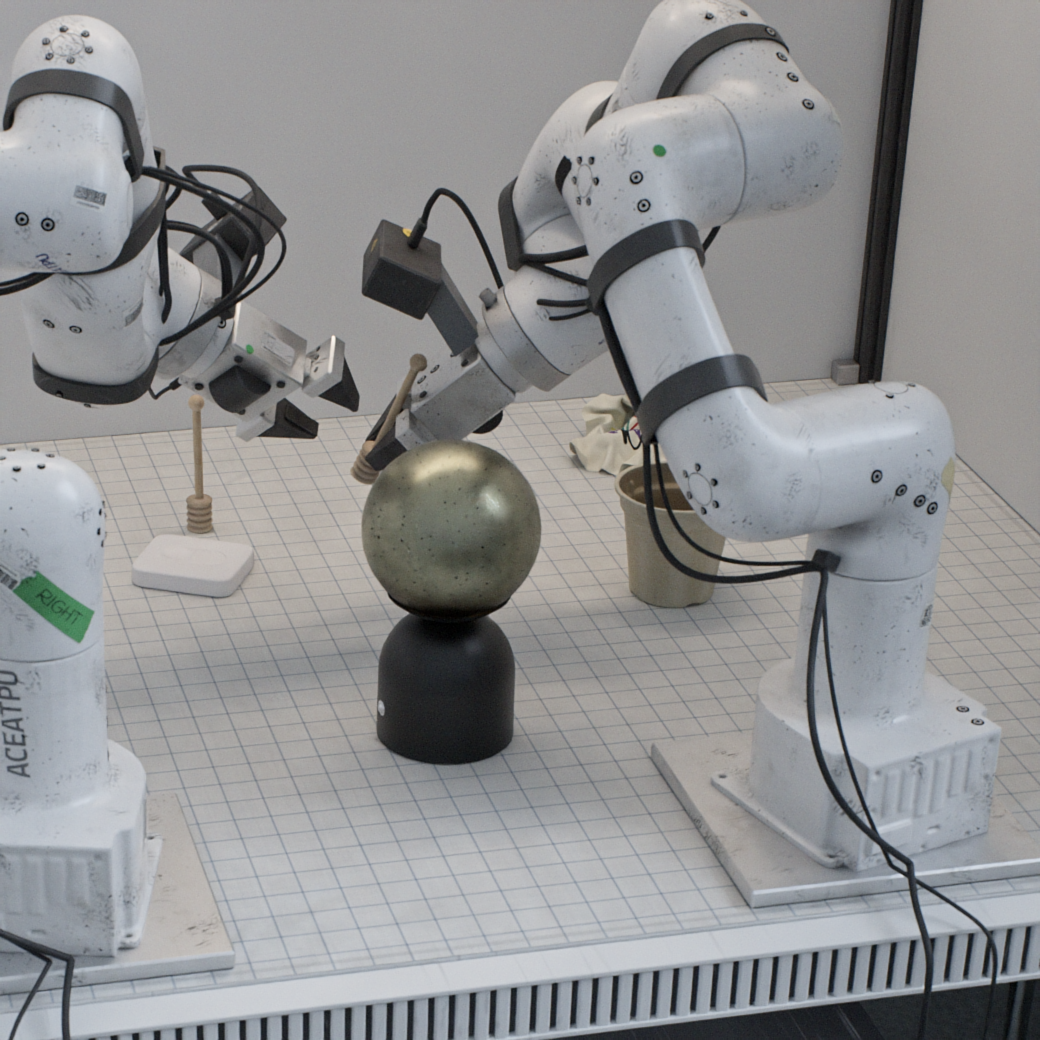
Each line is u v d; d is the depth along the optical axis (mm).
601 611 2137
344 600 2151
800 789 1808
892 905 1789
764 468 1675
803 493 1686
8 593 1639
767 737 1827
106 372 1892
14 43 2239
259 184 2338
